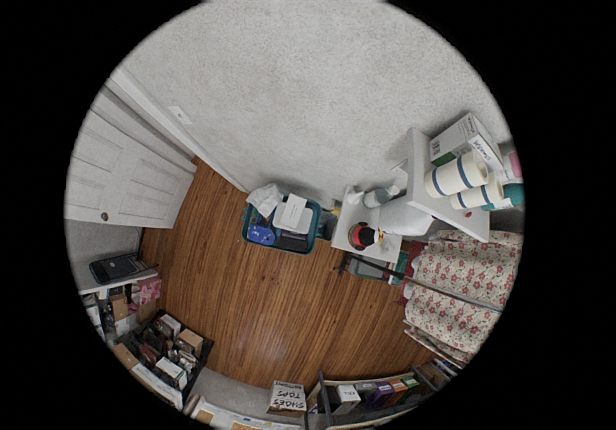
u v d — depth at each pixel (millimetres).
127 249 1236
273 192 735
